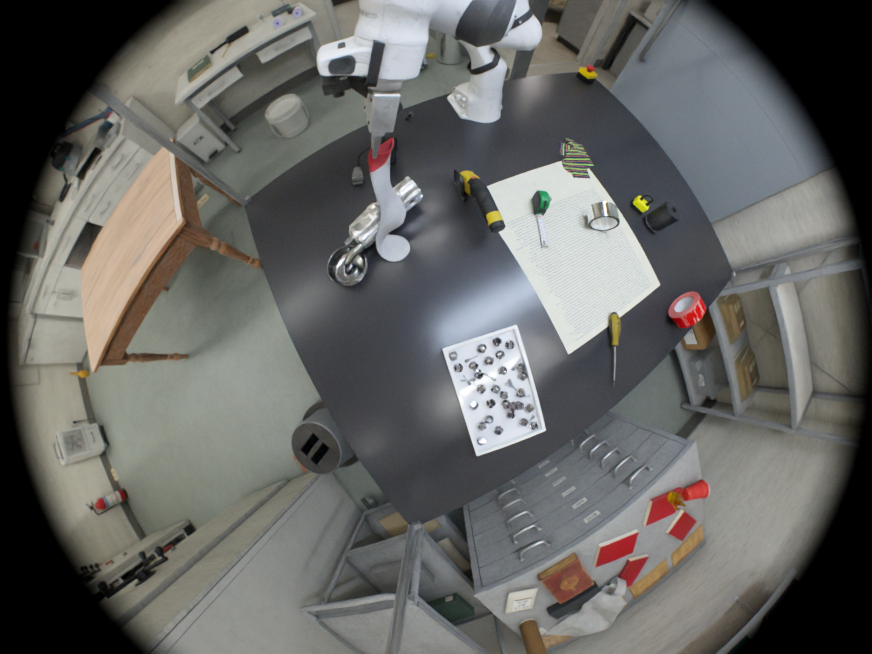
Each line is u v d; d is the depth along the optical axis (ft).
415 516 2.074
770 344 2.362
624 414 4.468
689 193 2.212
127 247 2.055
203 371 4.500
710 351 4.009
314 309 2.145
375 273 2.155
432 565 2.739
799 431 1.454
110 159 1.909
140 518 4.263
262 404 4.478
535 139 2.217
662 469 2.040
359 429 2.106
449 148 2.207
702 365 4.043
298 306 2.146
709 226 2.194
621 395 2.114
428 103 2.238
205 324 4.541
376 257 2.161
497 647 2.282
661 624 1.342
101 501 3.161
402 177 2.192
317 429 3.169
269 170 4.684
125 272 2.039
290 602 1.687
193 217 2.465
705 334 3.481
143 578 1.072
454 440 2.103
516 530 2.676
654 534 1.908
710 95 1.393
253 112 4.786
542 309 2.144
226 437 4.443
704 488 1.727
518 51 3.753
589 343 2.133
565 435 2.102
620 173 2.208
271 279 2.156
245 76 3.573
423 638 1.583
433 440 2.103
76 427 3.229
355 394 2.118
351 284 2.037
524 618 1.871
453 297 2.147
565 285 2.151
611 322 2.060
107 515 3.240
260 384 4.493
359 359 2.129
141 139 2.302
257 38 2.314
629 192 2.198
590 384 2.119
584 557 1.910
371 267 2.157
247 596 1.339
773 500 1.444
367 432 2.105
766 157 1.218
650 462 2.276
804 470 1.253
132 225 2.070
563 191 2.189
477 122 2.224
